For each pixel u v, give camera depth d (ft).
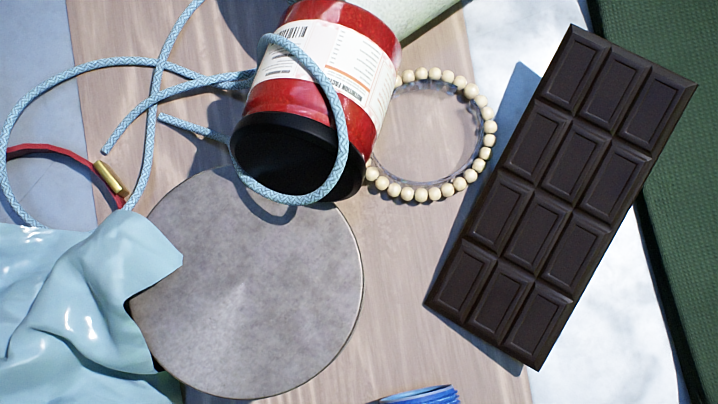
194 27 2.025
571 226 1.855
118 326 1.684
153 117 1.994
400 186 1.965
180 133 2.006
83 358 1.804
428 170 1.998
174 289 1.754
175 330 1.748
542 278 1.876
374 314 1.973
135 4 2.029
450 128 2.005
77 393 1.810
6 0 2.036
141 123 2.008
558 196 1.863
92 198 2.001
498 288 1.905
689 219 1.963
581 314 1.978
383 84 1.682
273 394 1.738
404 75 1.970
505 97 2.016
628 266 1.986
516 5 2.032
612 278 1.984
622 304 1.979
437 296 1.943
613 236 1.841
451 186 1.956
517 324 1.893
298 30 1.666
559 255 1.865
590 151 1.842
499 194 1.901
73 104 2.017
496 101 2.015
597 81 1.833
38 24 2.032
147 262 1.716
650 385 1.965
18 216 1.998
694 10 1.993
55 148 1.956
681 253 1.960
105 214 1.992
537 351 1.881
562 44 1.860
